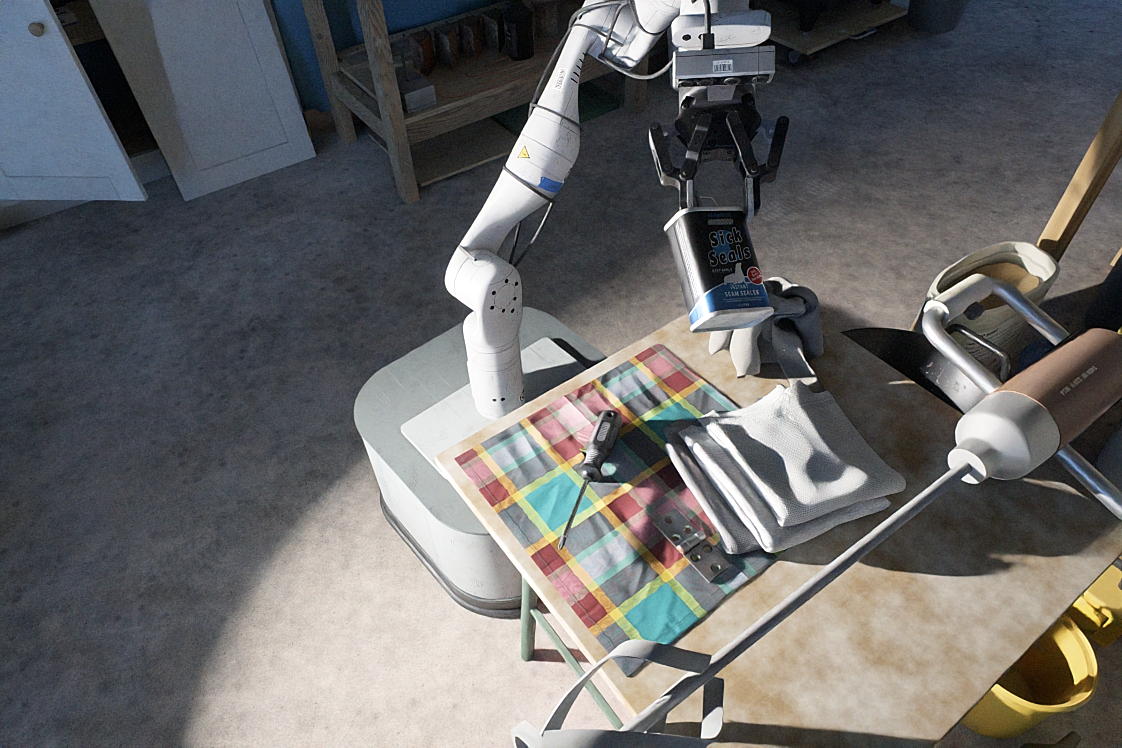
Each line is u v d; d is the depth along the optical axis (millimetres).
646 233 2245
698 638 779
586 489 908
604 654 770
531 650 1341
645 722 660
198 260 2217
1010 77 2834
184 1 2185
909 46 3040
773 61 675
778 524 840
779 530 830
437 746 1278
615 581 824
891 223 2242
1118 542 842
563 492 906
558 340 1515
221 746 1289
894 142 2551
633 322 1981
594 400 1005
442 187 2446
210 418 1795
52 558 1549
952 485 838
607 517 880
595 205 2352
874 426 962
